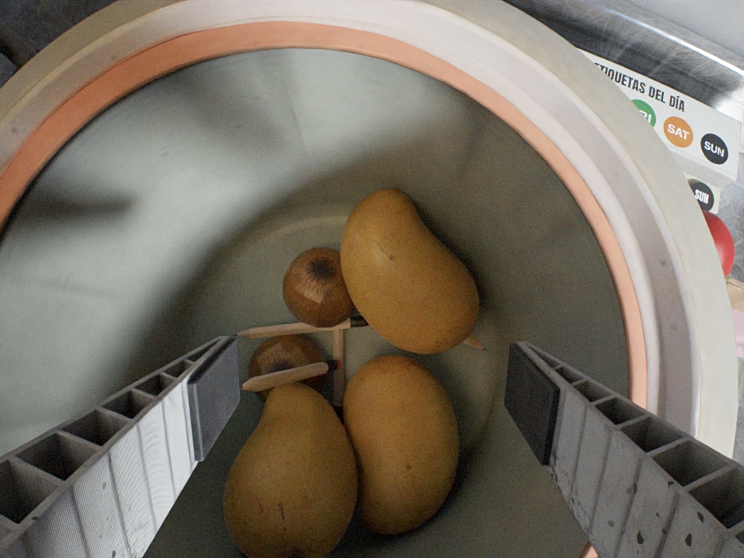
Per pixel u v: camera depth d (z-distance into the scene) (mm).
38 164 125
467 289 276
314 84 172
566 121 124
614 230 121
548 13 323
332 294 298
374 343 333
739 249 359
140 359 262
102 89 129
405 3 124
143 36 127
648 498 59
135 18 123
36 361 164
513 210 194
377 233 263
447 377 329
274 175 266
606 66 320
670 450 64
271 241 345
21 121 122
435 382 287
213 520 244
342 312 308
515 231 207
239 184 258
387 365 286
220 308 337
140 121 160
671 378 113
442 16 123
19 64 316
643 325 117
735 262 357
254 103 182
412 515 244
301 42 131
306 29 132
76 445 63
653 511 57
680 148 309
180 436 89
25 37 395
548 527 152
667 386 113
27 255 151
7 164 124
